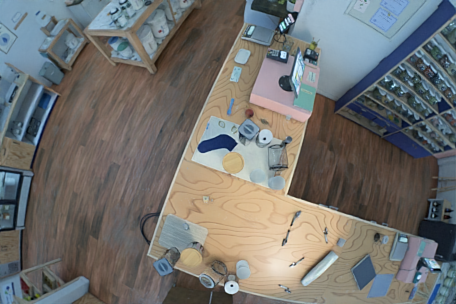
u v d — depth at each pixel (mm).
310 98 1214
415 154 2145
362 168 2281
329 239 1197
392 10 816
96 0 2201
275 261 1175
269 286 1139
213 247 1195
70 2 1854
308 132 2366
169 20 2451
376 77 1455
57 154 2307
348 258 1163
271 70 1263
